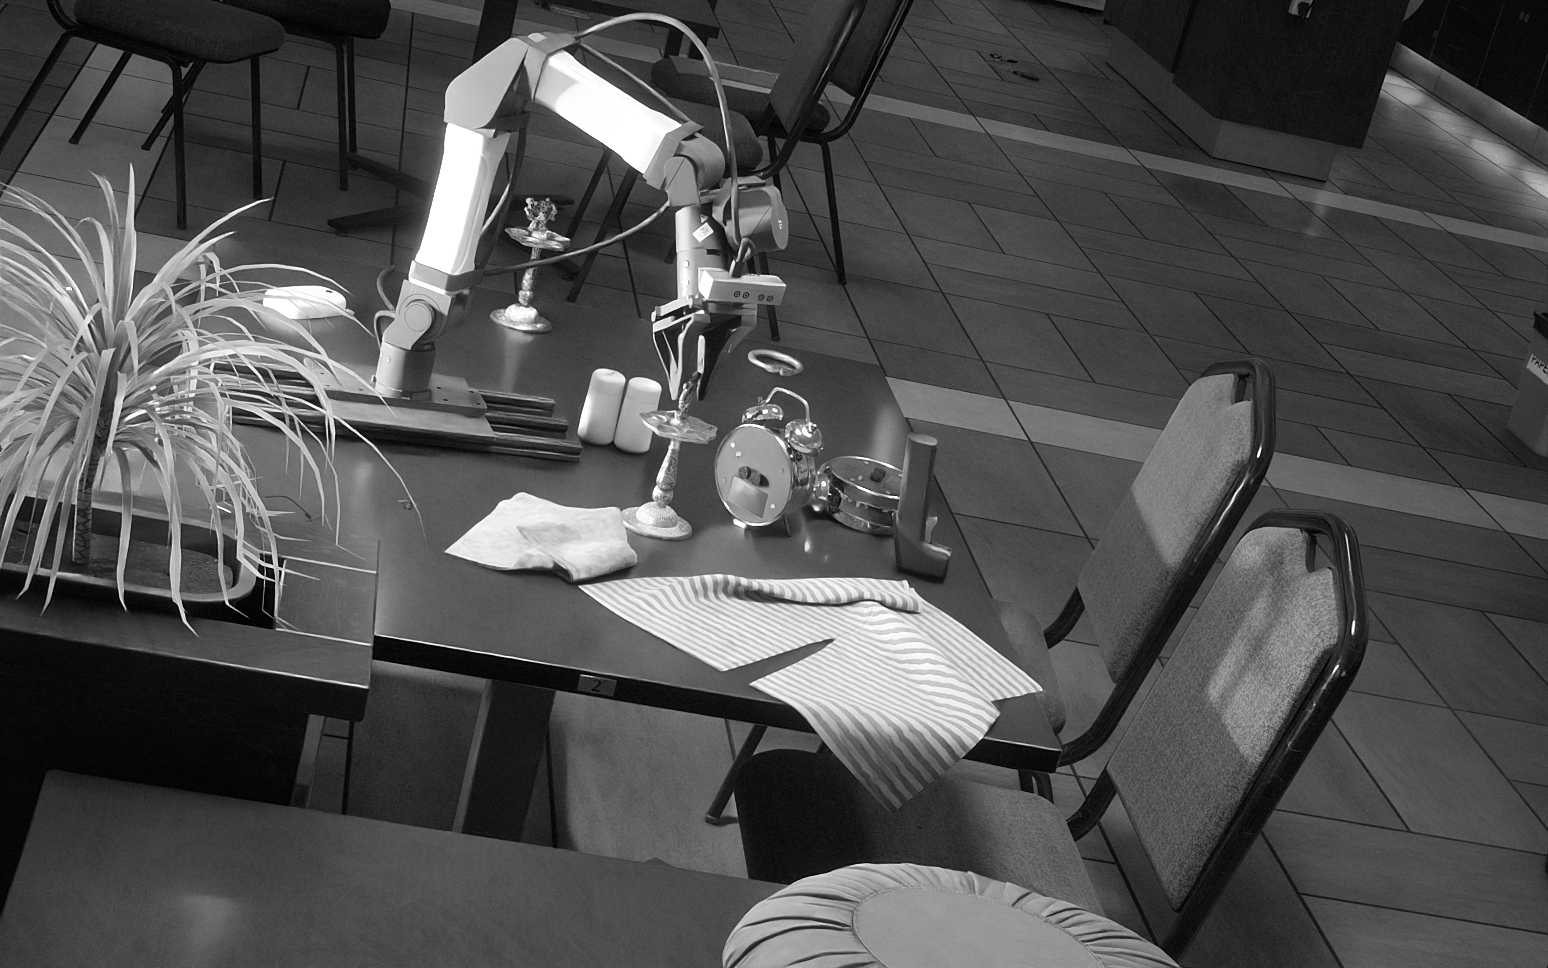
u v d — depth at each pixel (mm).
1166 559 3482
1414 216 10192
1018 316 7308
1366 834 4522
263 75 7913
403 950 2003
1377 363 7775
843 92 9845
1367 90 10279
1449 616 5730
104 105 7146
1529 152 12395
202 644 2169
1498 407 7614
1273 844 4394
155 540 2354
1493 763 4979
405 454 3007
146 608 2209
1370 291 8704
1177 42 10814
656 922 2133
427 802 3840
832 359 3772
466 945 2031
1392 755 4891
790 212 7838
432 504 2881
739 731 4321
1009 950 1978
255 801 2167
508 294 3699
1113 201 9109
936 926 1990
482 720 3219
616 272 6769
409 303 3037
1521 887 4465
